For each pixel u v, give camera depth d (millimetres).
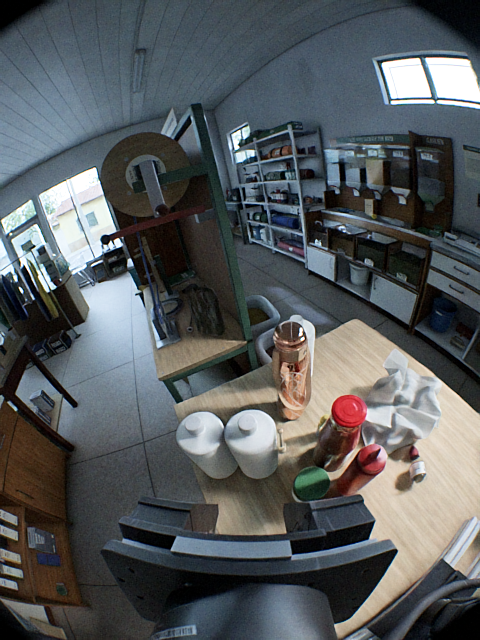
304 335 392
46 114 1486
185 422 361
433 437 360
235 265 677
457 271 1026
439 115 711
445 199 1144
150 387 1887
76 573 579
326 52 1068
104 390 1950
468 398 1001
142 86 1968
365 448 277
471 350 1183
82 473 1247
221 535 58
